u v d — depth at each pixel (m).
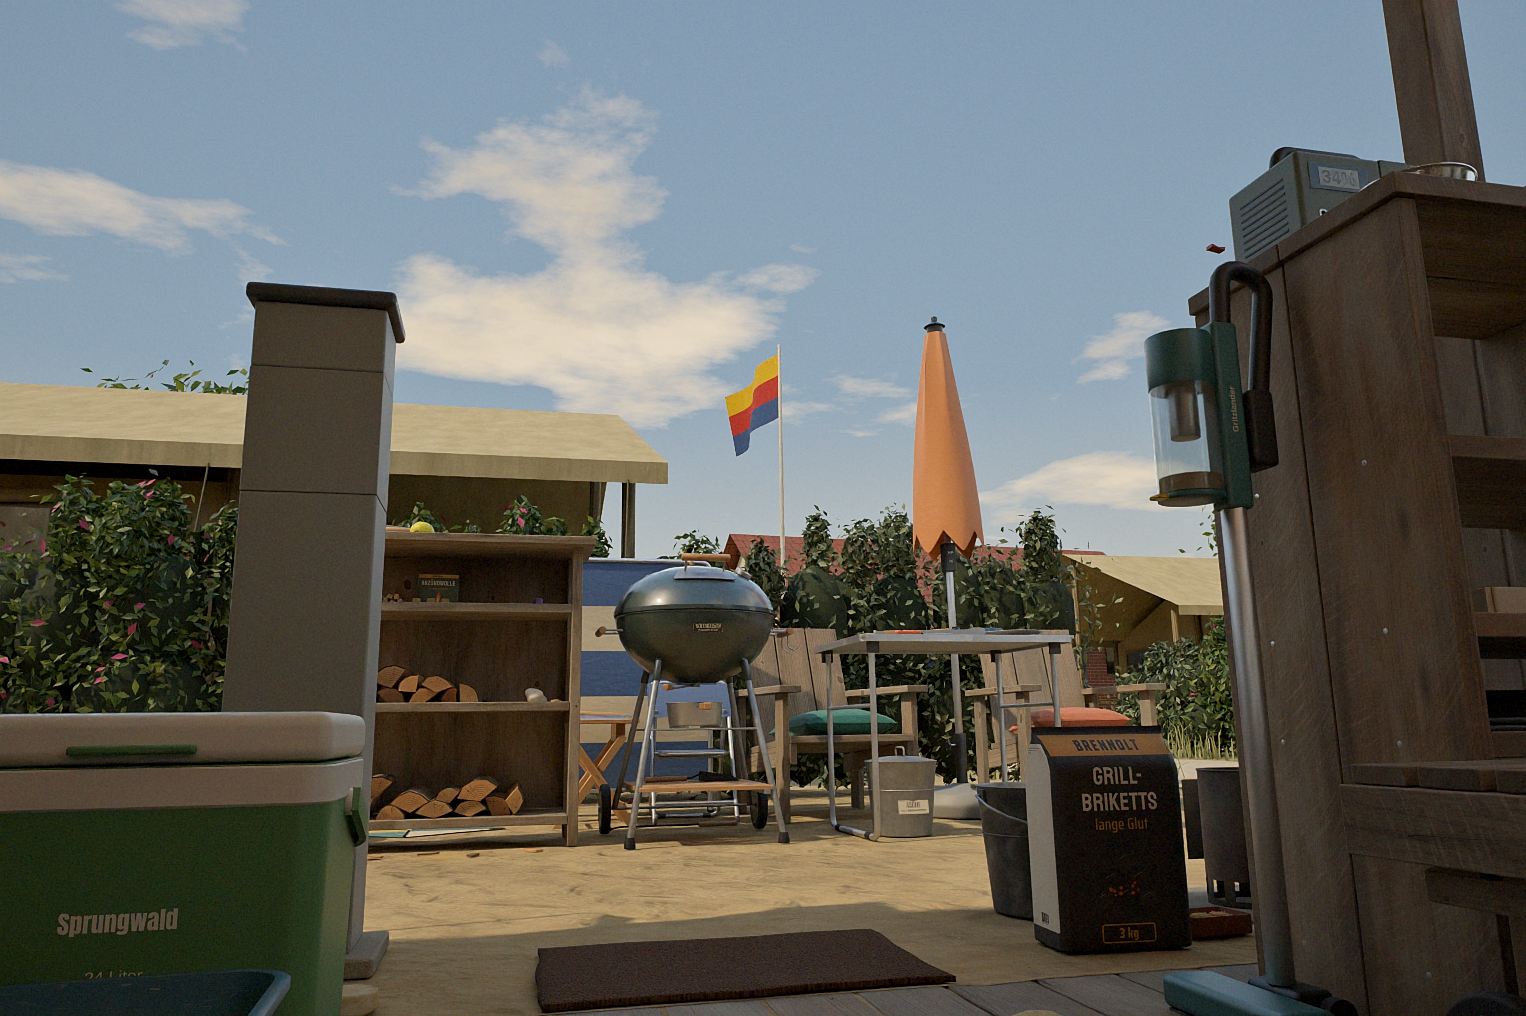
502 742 3.888
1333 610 1.455
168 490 5.669
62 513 5.233
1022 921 2.124
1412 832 1.075
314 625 1.800
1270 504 1.582
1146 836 1.855
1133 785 1.871
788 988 1.540
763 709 4.941
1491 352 1.879
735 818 4.291
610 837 3.850
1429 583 1.305
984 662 5.343
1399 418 1.357
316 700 1.778
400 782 3.784
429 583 3.766
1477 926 1.226
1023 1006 1.465
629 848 3.436
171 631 5.332
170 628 5.168
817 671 5.127
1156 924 1.831
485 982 1.655
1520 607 1.400
